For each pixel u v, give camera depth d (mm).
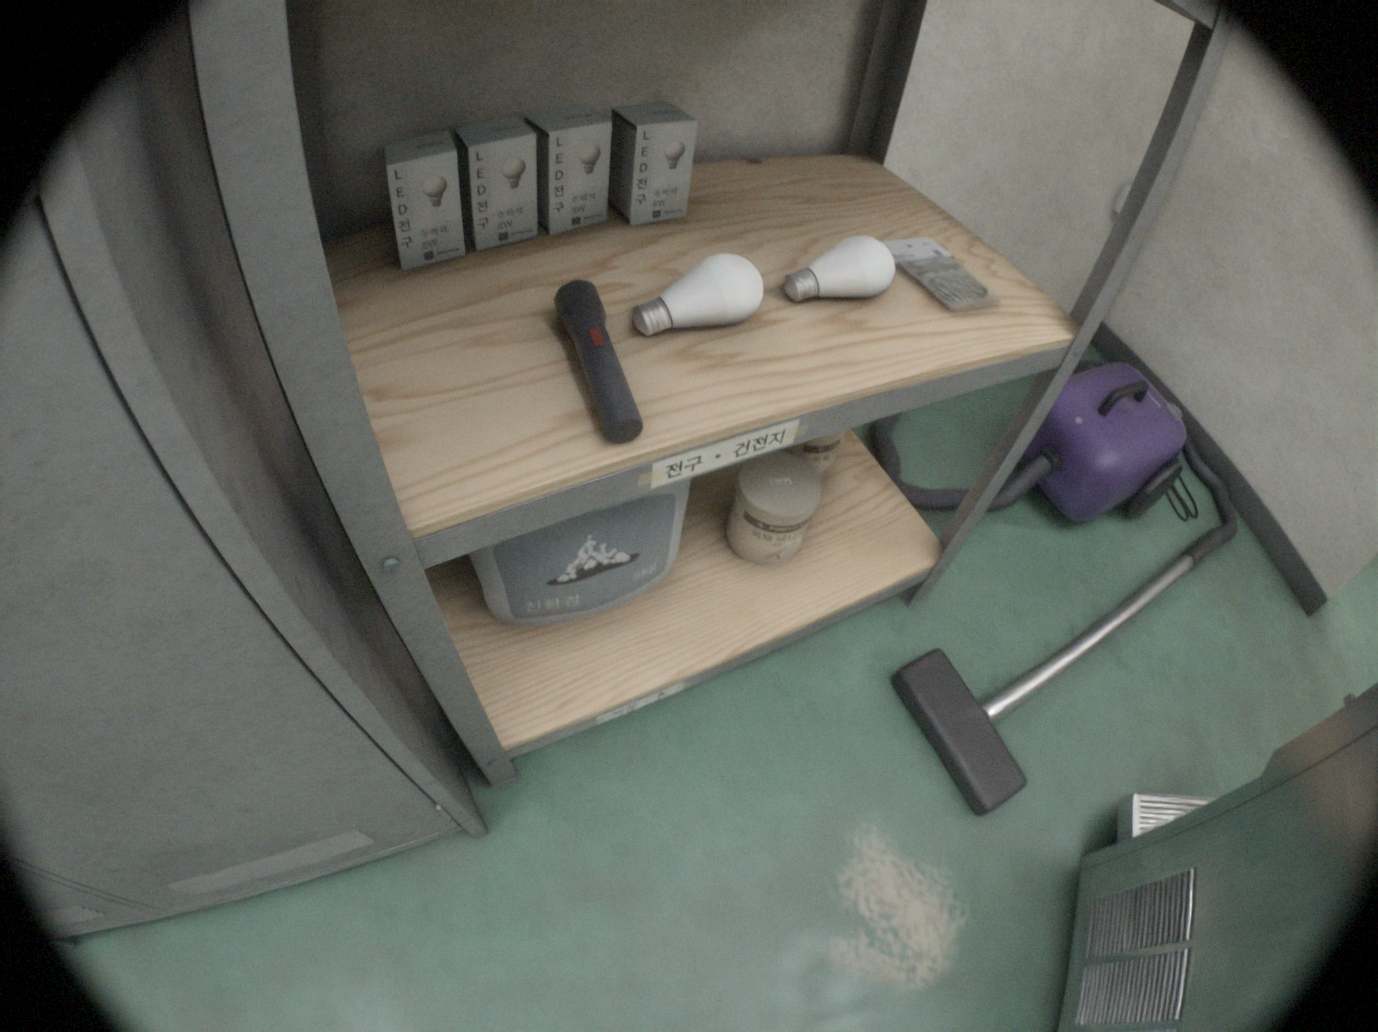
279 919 691
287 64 162
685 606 905
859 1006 725
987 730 925
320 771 468
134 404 179
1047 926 791
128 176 145
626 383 467
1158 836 662
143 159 159
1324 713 1024
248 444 298
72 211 113
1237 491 1323
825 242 653
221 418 255
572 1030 679
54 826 326
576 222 615
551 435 463
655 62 618
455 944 724
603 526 758
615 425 446
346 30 428
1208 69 338
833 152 830
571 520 726
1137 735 979
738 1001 723
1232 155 966
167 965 595
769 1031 700
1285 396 1109
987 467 868
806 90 725
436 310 533
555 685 824
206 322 251
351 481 348
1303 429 1086
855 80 734
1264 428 1197
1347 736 392
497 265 576
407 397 472
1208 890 523
